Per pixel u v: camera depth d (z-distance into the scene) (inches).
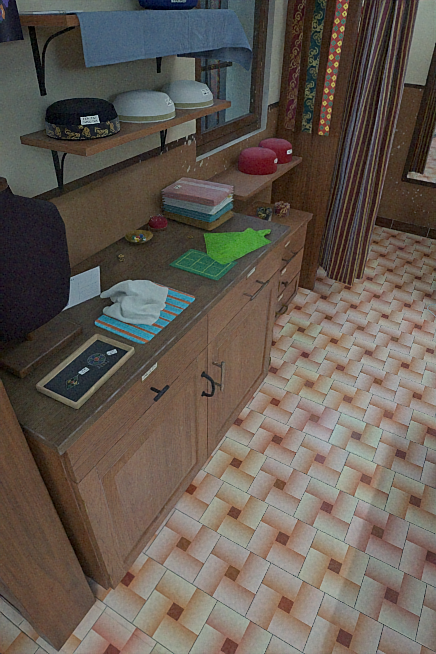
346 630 51.69
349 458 71.97
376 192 92.10
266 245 59.52
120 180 56.81
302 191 99.57
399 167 132.60
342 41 79.34
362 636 51.14
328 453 72.74
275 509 64.60
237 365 65.52
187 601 54.26
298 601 54.39
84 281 46.25
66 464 36.49
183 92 52.09
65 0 41.09
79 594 49.32
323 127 87.71
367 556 59.00
